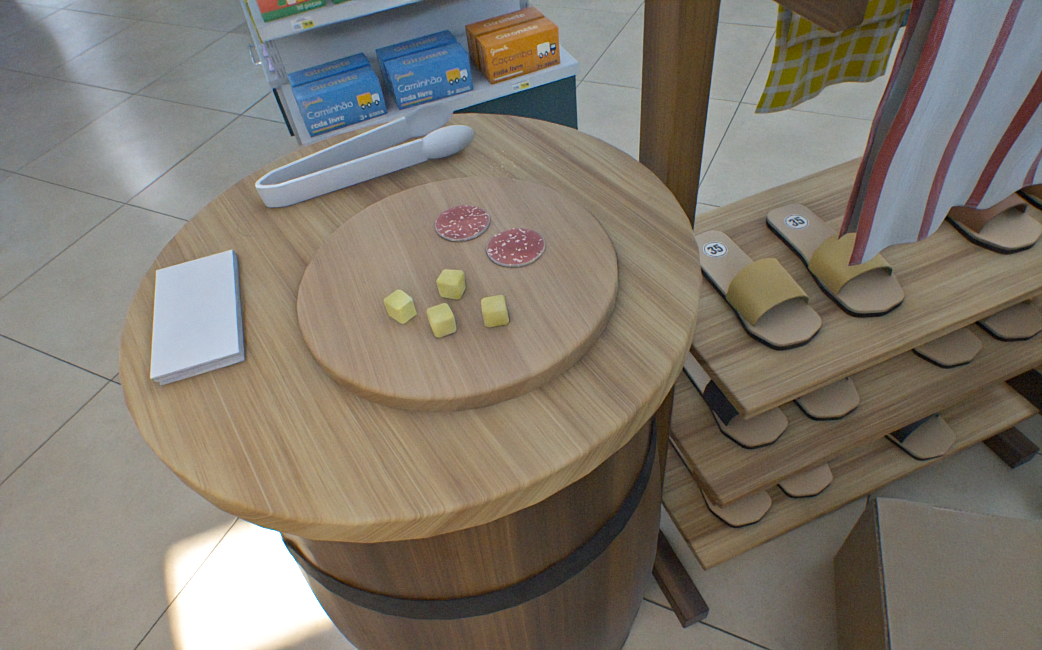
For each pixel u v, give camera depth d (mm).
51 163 2555
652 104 650
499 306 509
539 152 703
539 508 568
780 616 1223
